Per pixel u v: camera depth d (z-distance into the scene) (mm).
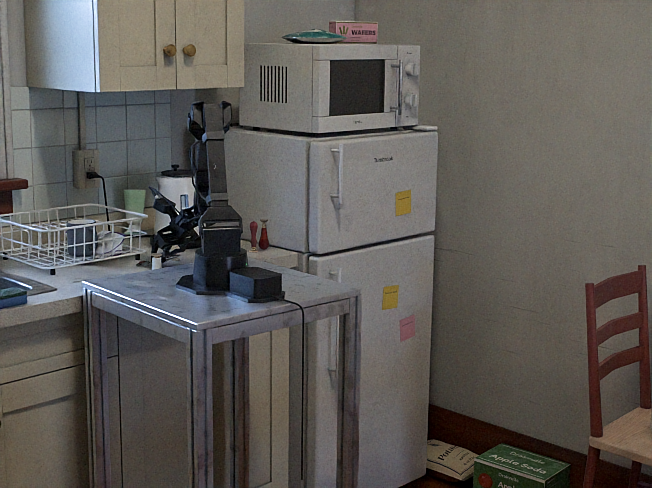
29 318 2392
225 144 3227
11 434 2448
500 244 3558
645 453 2743
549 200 3396
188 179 3020
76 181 3085
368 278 3173
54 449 2543
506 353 3605
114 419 2651
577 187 3315
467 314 3702
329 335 3084
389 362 3313
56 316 2444
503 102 3469
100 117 3140
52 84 2856
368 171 3097
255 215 3173
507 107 3461
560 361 3452
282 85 3074
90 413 2531
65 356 2515
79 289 2544
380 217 3170
